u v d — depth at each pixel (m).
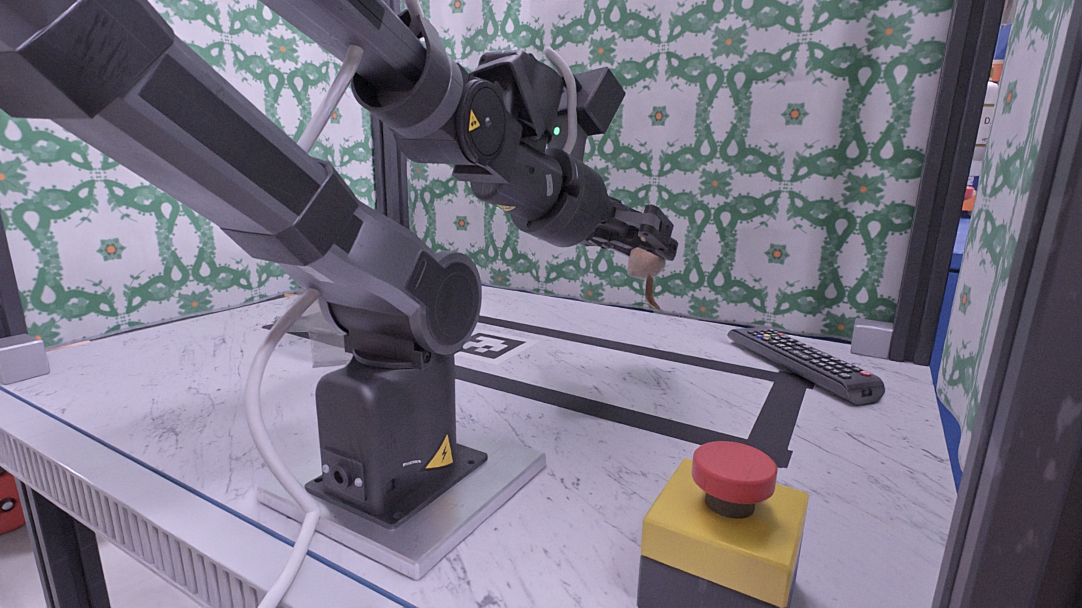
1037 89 0.425
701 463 0.277
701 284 0.796
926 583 0.312
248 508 0.364
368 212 0.292
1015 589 0.154
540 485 0.396
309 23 0.277
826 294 0.726
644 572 0.282
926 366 0.641
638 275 0.563
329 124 0.919
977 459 0.174
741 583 0.256
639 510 0.370
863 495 0.392
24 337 0.566
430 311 0.321
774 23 0.688
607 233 0.511
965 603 0.161
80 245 0.649
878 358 0.663
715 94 0.734
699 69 0.739
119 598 1.427
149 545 0.371
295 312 0.316
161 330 0.711
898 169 0.654
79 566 0.649
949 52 0.571
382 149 0.986
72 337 0.656
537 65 0.432
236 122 0.222
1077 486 0.150
